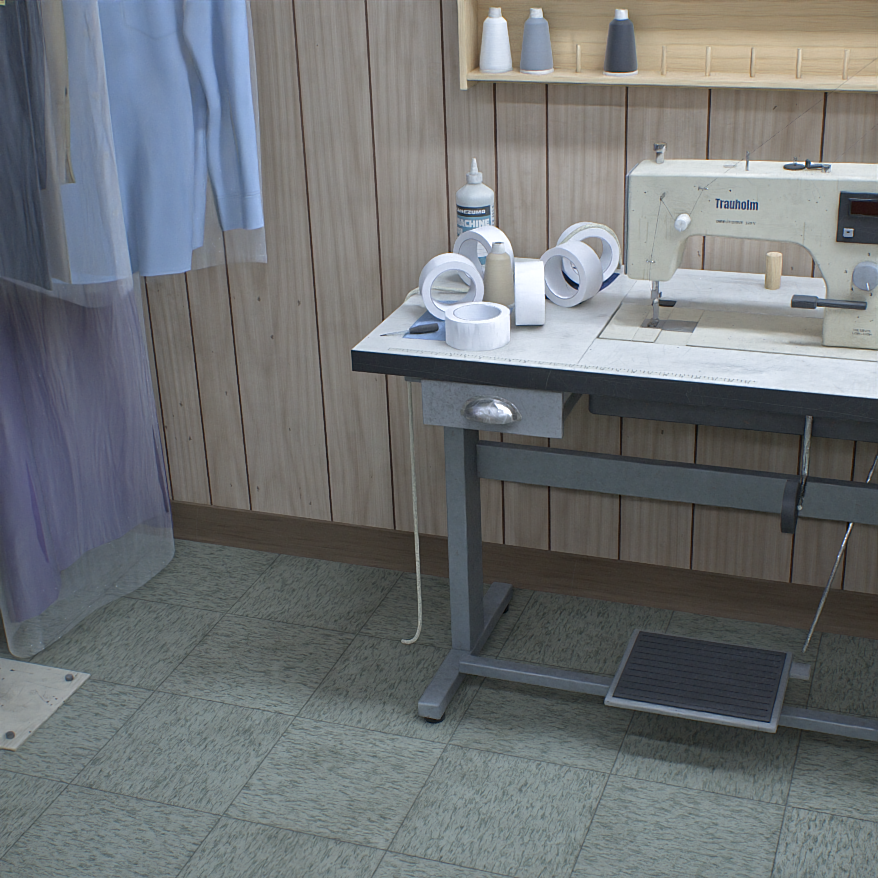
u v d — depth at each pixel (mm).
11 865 2389
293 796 2527
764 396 2174
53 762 2642
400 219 2906
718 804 2465
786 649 2896
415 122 2812
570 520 3053
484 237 2593
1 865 2390
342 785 2550
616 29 2541
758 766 2556
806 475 2334
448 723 2708
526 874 2324
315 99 2864
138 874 2358
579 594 3112
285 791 2540
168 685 2858
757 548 2932
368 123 2846
